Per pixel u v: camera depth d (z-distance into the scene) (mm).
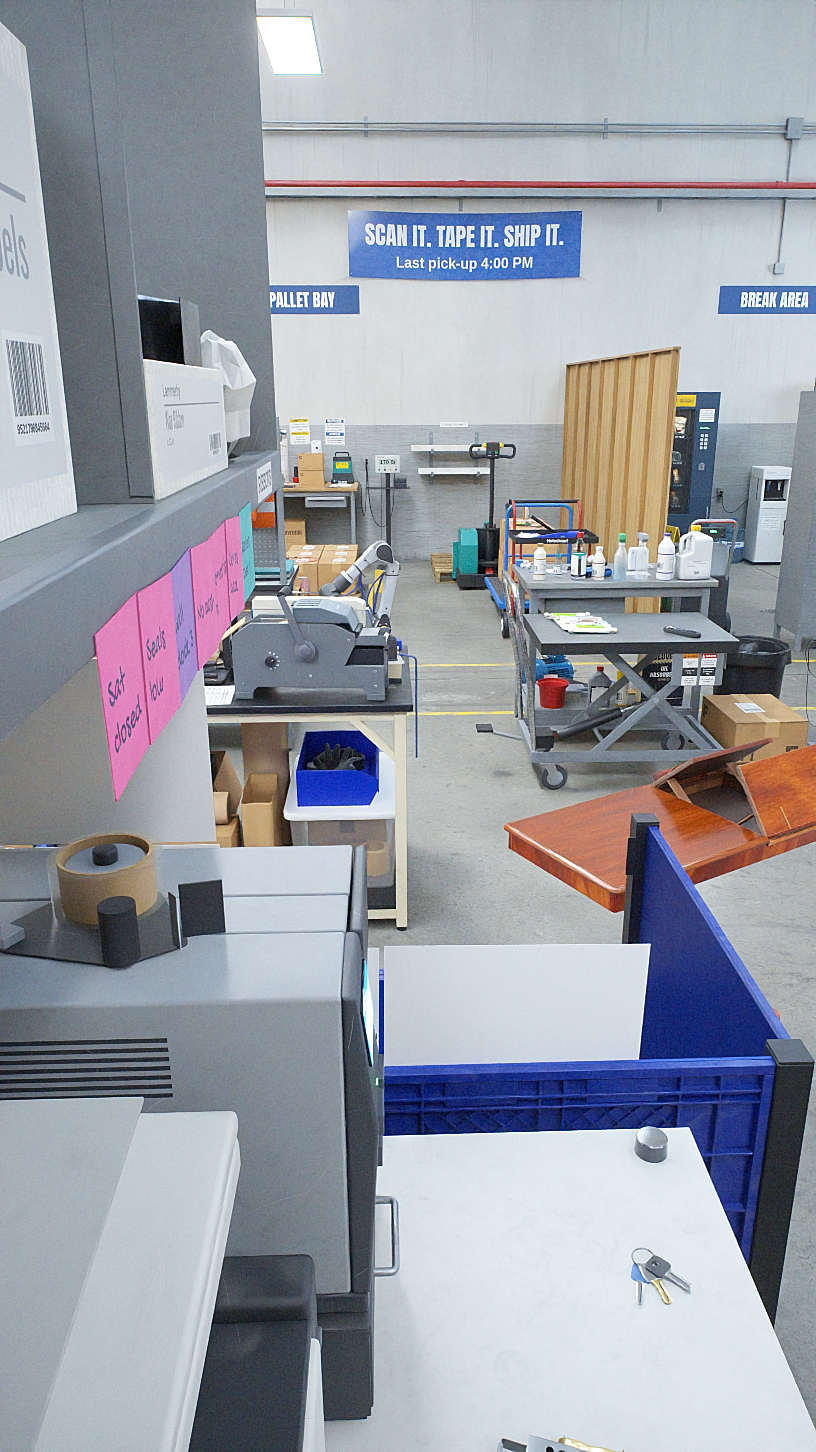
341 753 3774
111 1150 635
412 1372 931
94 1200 598
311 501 10149
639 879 2116
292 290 10159
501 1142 1216
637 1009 1324
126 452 490
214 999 747
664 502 6972
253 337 920
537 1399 905
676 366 6677
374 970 1289
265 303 910
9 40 385
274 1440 627
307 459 10088
